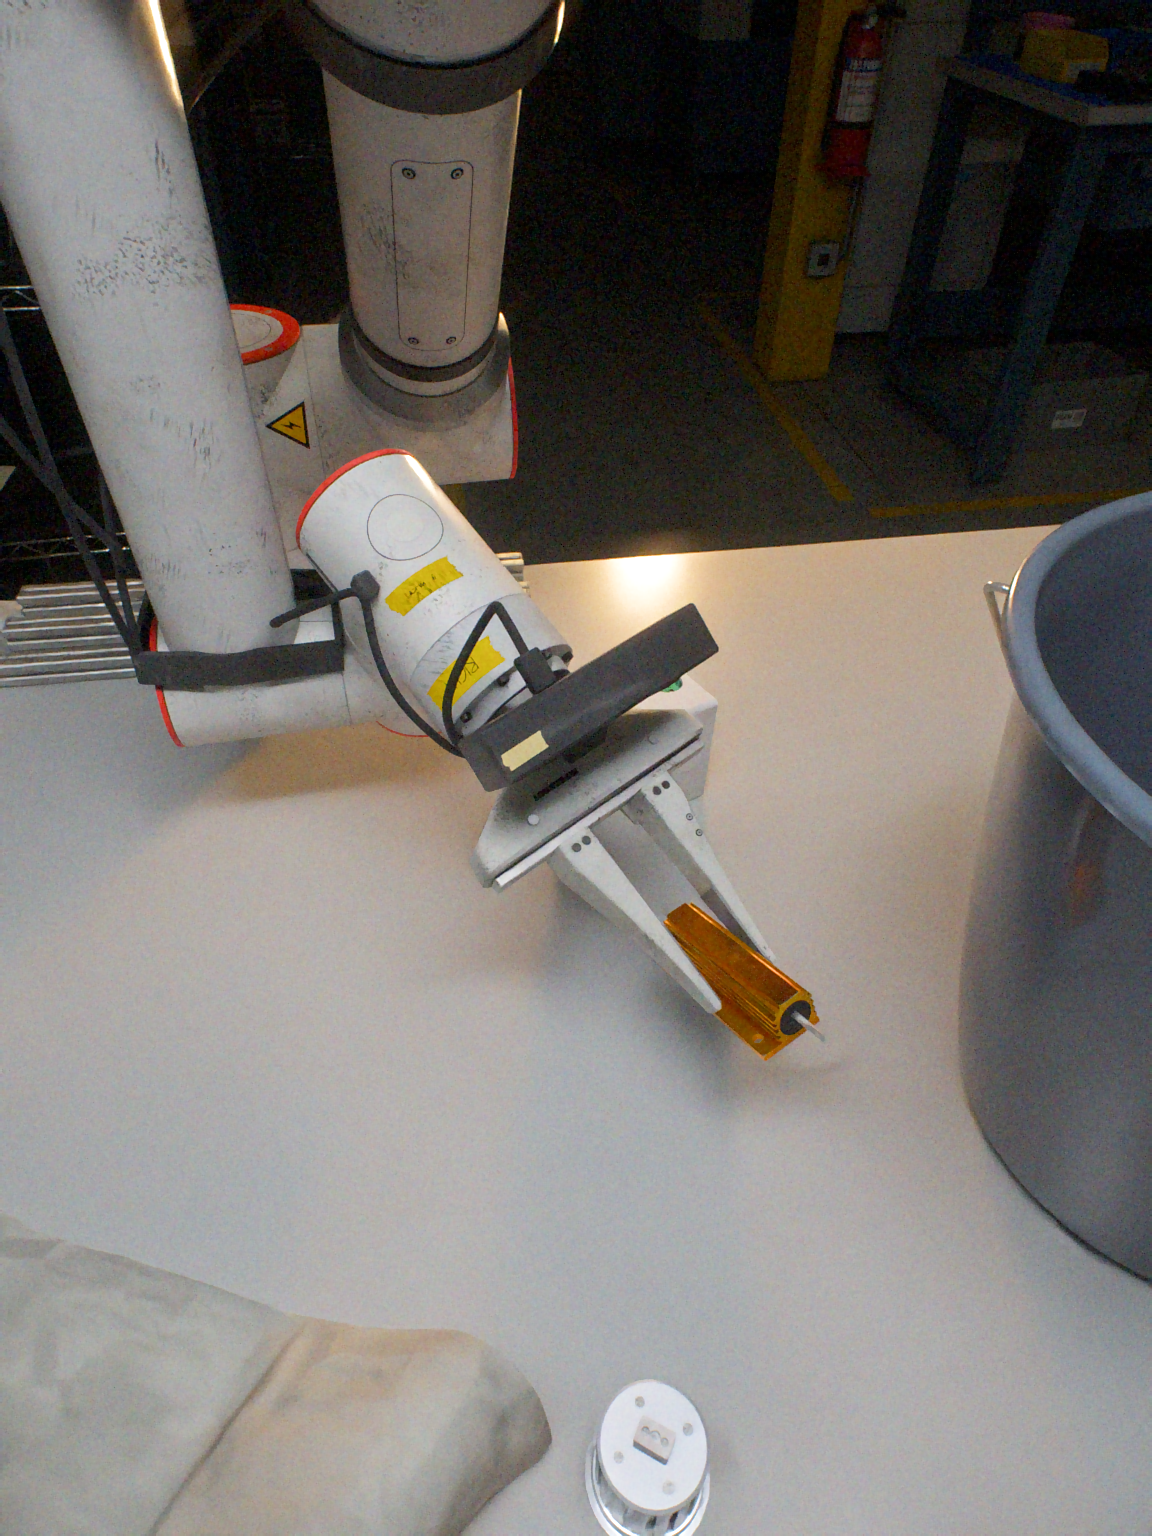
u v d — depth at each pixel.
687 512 2.639
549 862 0.483
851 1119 0.516
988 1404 0.423
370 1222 0.475
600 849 0.468
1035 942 0.384
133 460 0.455
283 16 4.764
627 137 5.656
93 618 0.815
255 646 0.546
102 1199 0.482
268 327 0.691
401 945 0.595
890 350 3.100
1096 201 2.329
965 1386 0.427
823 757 0.725
